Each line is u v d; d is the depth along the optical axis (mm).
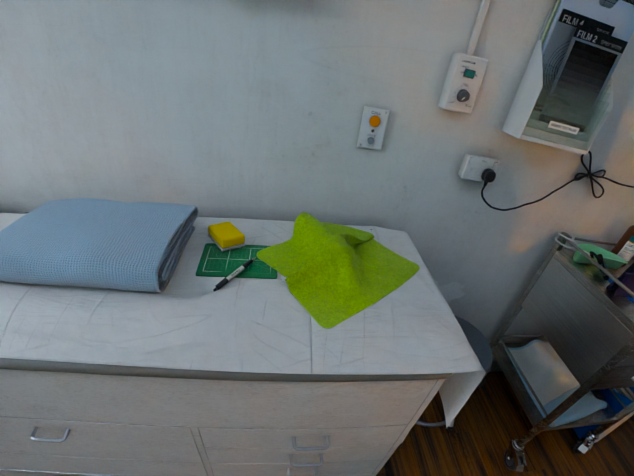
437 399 1566
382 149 903
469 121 856
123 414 657
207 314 605
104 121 772
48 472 871
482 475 1279
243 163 899
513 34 707
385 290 722
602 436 1400
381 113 822
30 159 807
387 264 815
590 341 975
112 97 736
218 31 671
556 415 1089
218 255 742
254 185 948
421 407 730
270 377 575
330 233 763
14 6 581
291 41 700
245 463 871
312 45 710
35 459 807
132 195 923
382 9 666
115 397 611
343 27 687
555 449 1400
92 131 784
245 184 943
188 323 588
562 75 732
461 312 1401
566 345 1072
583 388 986
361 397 671
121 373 538
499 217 1083
